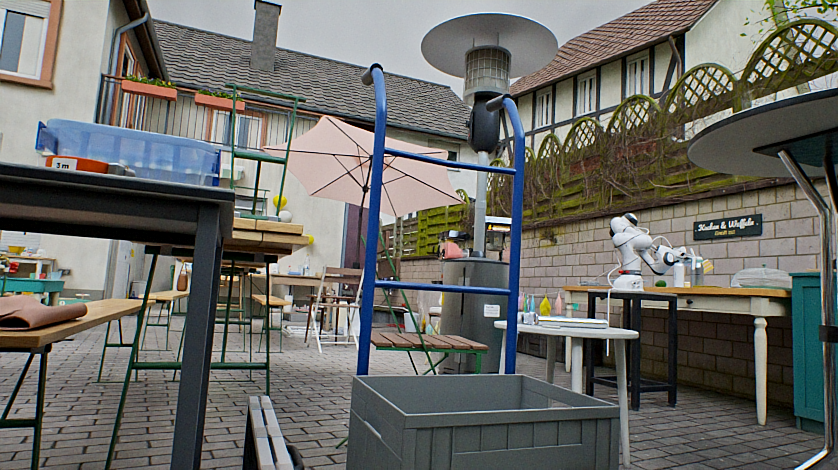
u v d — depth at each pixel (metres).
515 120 1.197
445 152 6.047
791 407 3.261
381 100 1.055
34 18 7.706
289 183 8.975
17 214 0.922
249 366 1.503
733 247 3.744
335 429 2.156
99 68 7.995
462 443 0.733
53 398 2.392
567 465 0.799
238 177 8.419
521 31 2.797
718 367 3.766
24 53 7.622
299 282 6.830
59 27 7.833
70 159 0.618
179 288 5.599
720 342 3.770
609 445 0.838
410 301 10.241
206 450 1.792
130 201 0.617
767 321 3.458
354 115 13.532
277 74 14.952
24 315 1.188
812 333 2.657
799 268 3.296
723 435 2.455
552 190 6.082
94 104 7.930
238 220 1.291
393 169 7.284
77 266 7.675
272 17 15.251
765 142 1.257
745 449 2.229
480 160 2.829
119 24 8.883
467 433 0.737
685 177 4.313
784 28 3.626
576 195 5.725
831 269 1.203
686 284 3.974
